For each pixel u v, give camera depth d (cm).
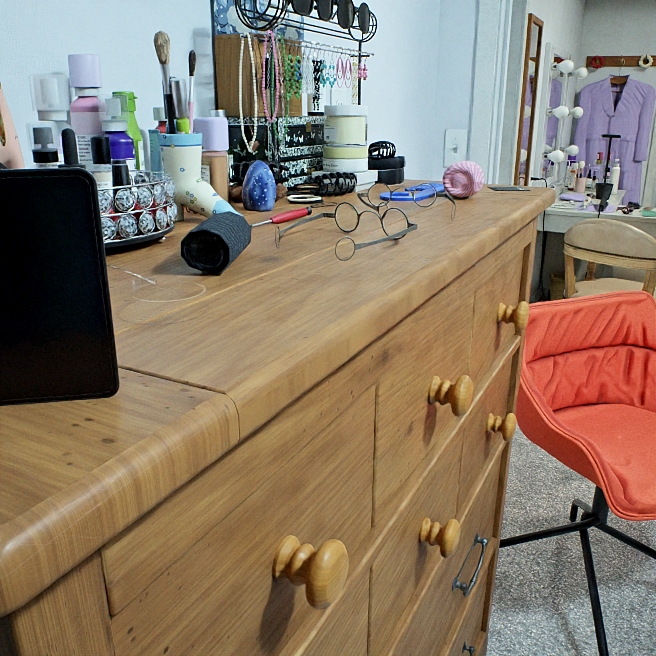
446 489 85.4
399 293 47.3
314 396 42.1
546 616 164.0
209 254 50.3
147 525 28.7
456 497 92.0
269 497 41.1
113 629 29.4
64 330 27.7
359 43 116.6
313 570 41.0
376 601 65.4
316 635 49.2
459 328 77.8
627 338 169.1
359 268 53.0
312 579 40.8
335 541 42.9
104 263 27.1
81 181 25.9
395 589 71.1
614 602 168.4
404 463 66.3
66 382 28.5
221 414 28.7
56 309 27.4
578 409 169.9
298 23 104.8
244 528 38.8
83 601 25.8
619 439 155.0
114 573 27.2
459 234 67.7
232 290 46.5
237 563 38.7
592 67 449.4
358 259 56.2
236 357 34.0
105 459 24.0
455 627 106.4
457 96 189.4
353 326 40.5
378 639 68.4
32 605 23.4
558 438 132.4
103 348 28.3
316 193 93.5
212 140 80.8
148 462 24.7
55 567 21.0
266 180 81.2
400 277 50.2
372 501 60.0
